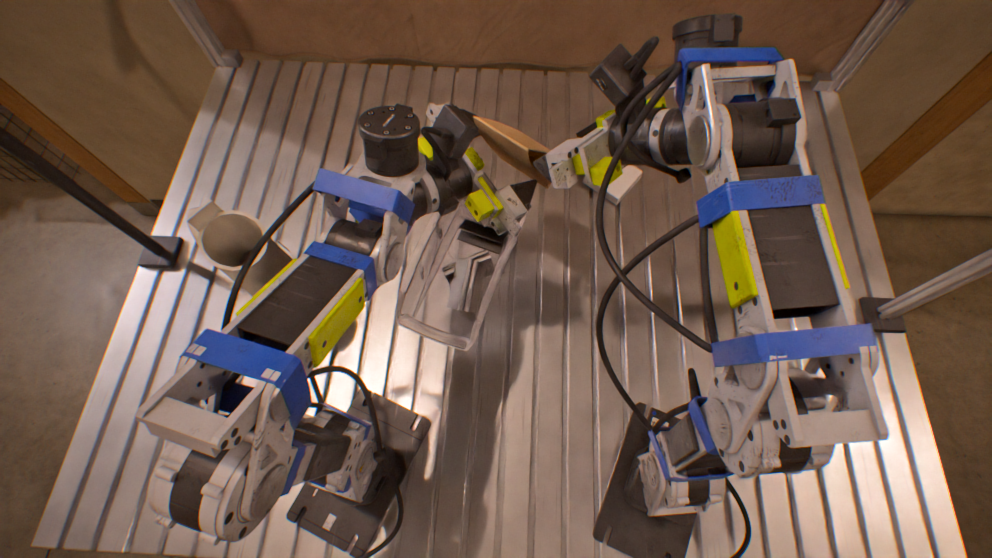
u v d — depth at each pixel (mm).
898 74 1239
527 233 914
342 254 486
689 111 434
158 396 344
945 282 710
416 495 738
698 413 465
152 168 1710
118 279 1881
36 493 1584
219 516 359
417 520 724
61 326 1806
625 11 957
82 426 777
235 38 1061
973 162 1690
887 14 882
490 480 746
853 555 706
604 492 739
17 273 1891
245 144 995
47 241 1946
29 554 1515
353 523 713
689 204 939
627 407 796
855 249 915
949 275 705
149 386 809
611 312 853
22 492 1585
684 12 955
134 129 1526
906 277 1886
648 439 759
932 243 1944
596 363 827
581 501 734
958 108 1330
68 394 1709
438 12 966
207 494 355
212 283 884
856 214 931
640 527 711
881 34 920
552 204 939
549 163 546
